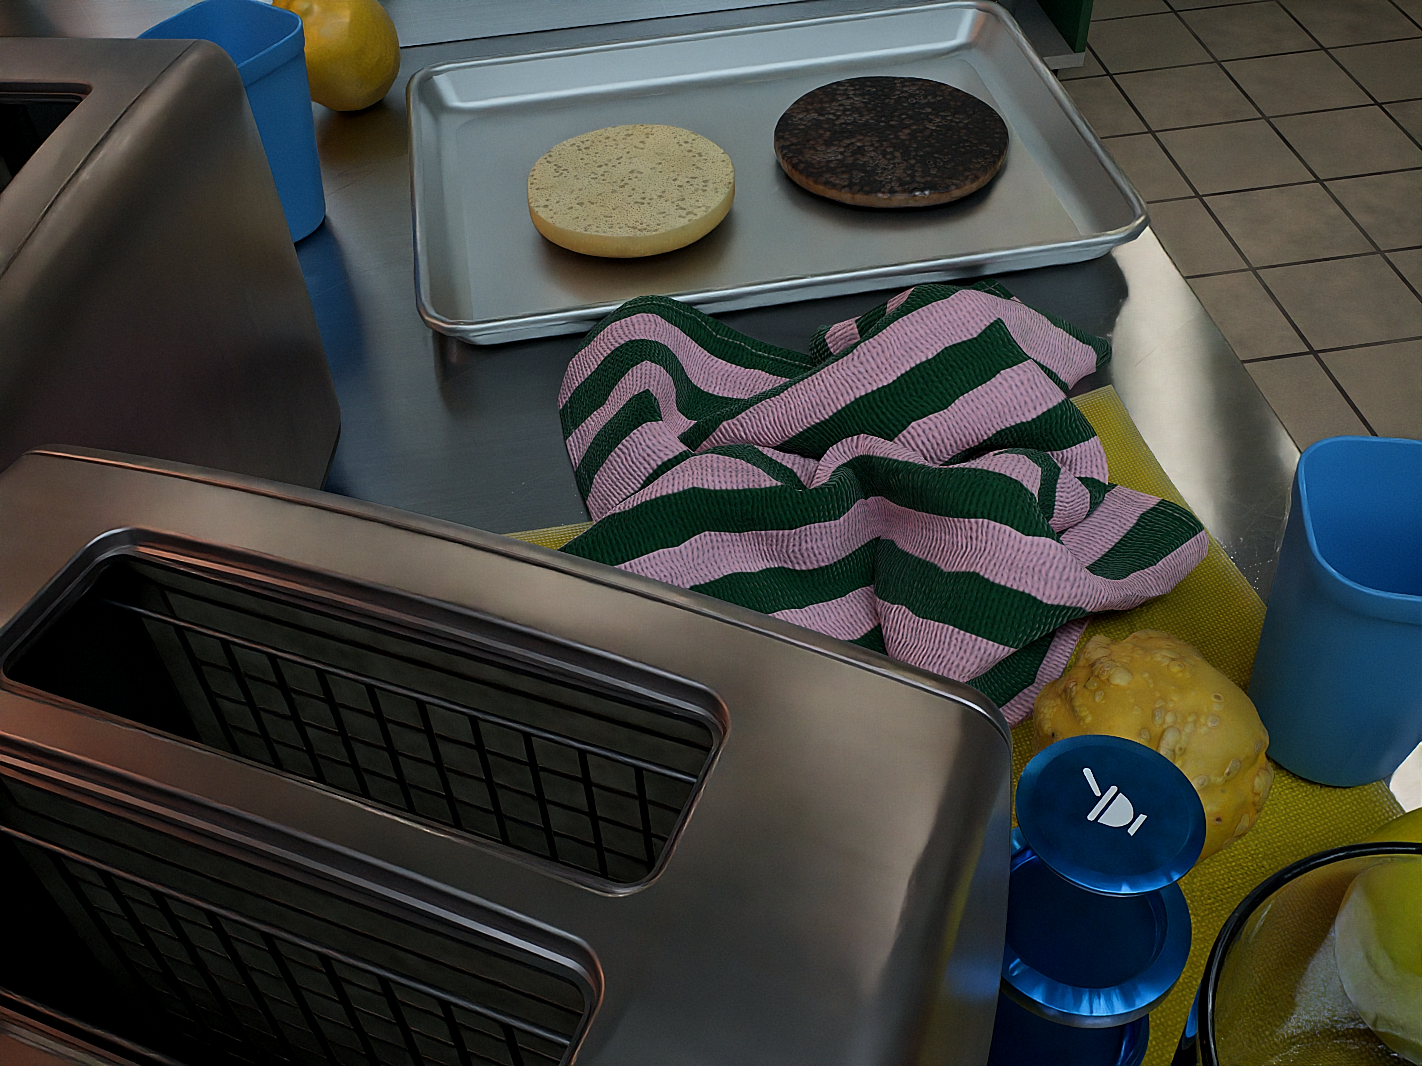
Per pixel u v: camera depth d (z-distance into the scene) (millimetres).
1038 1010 332
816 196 684
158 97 400
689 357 582
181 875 265
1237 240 2183
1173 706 386
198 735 341
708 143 684
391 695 292
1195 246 2177
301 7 700
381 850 218
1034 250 606
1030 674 471
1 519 287
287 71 620
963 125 699
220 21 647
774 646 248
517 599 255
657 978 204
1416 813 364
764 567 493
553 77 755
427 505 548
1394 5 2688
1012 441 504
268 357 460
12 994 222
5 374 320
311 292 650
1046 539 443
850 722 237
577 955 211
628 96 759
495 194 698
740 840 221
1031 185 682
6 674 259
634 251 638
